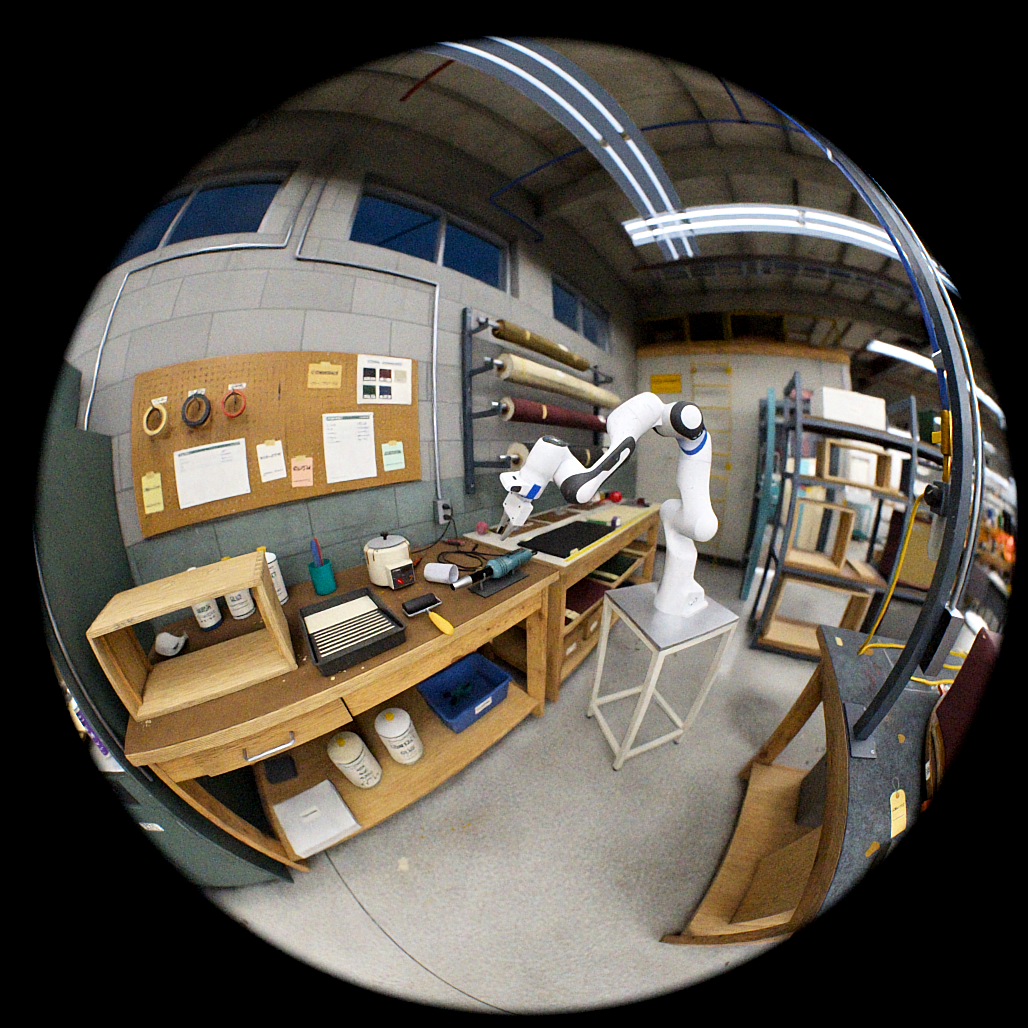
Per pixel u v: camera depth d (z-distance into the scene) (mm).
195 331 359
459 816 722
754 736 884
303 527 901
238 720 278
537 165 939
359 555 1110
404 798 674
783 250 1084
